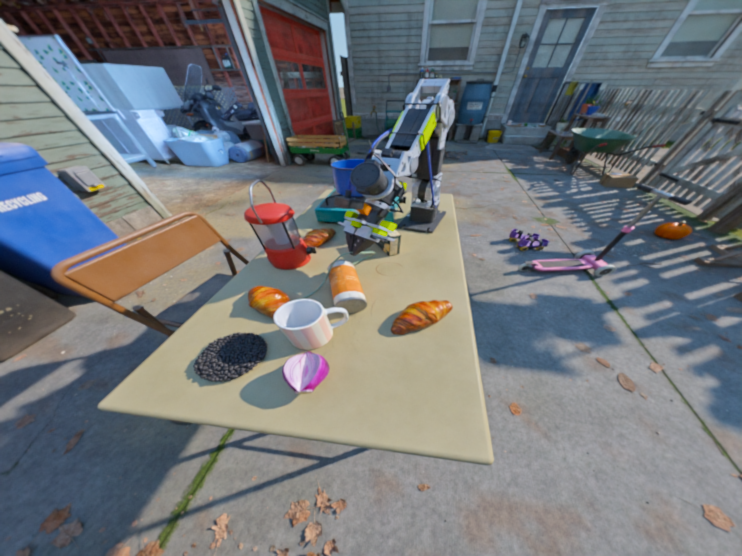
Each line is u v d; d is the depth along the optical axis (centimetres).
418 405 37.7
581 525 71.8
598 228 221.6
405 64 521.7
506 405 98.9
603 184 315.6
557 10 435.3
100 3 483.4
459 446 33.4
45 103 148.0
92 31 527.7
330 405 37.8
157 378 41.5
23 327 117.3
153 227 70.3
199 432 91.7
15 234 108.8
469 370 42.3
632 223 139.7
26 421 94.8
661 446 87.4
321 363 37.8
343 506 75.1
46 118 149.4
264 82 320.0
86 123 164.4
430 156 66.9
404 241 77.9
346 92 568.1
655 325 131.6
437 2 453.1
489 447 33.4
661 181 283.8
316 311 46.5
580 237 208.6
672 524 71.9
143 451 87.0
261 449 87.3
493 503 75.7
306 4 386.2
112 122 370.1
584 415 95.8
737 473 81.2
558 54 482.8
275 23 343.8
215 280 99.8
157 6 475.3
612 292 152.8
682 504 75.3
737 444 87.8
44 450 87.3
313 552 67.9
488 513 73.9
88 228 132.8
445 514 73.8
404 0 449.4
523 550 68.0
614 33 445.9
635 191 298.9
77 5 490.6
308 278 63.0
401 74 535.7
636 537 69.8
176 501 76.4
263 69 317.7
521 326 131.5
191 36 504.8
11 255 113.9
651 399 100.5
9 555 67.7
